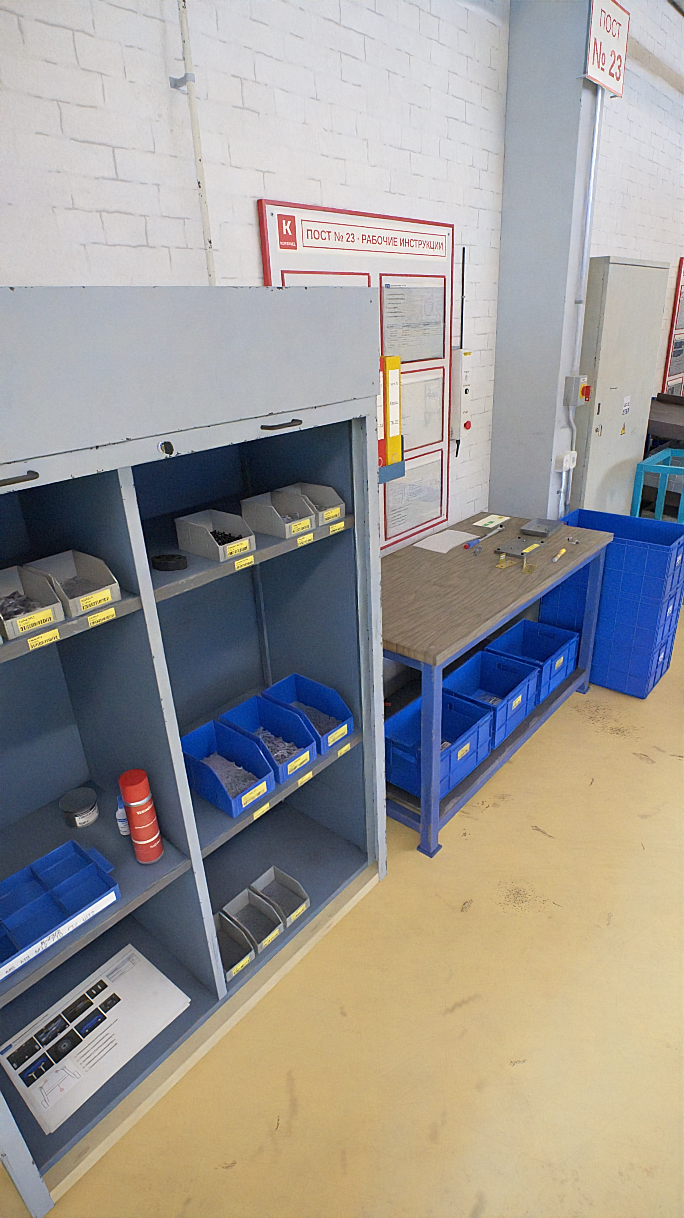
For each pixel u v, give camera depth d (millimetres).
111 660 1473
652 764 2764
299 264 2121
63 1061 1634
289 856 2251
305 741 1901
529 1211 1392
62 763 1773
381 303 2460
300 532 1593
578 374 3220
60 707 1728
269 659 2252
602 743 2916
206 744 1883
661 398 5053
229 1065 1708
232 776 1798
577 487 3536
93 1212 1423
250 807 1718
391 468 1760
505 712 2682
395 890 2218
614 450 3711
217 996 1780
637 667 3183
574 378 3086
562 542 2901
